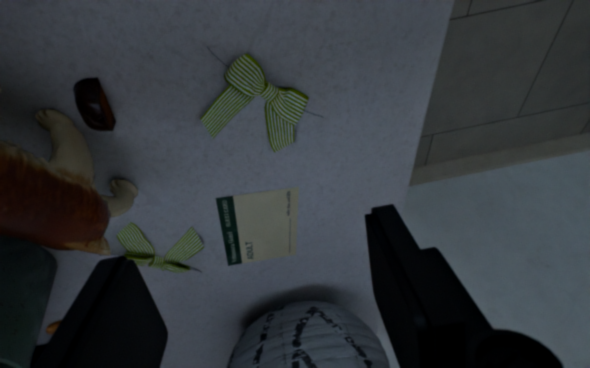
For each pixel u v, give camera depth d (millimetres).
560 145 1505
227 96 258
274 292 466
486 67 1219
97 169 285
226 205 338
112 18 216
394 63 270
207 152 293
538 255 1207
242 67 242
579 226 1268
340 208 374
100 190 299
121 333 88
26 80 231
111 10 213
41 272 316
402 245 80
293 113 270
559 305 1100
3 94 235
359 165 336
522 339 61
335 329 414
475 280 1163
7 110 242
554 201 1341
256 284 445
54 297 384
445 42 1126
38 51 221
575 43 1226
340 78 270
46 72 230
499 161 1473
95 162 280
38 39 217
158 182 305
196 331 496
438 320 63
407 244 80
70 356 74
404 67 274
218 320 487
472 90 1272
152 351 101
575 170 1428
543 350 59
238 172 314
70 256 347
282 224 373
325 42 249
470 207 1348
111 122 249
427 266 74
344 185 351
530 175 1428
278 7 228
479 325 71
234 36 235
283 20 234
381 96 288
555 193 1364
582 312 1084
